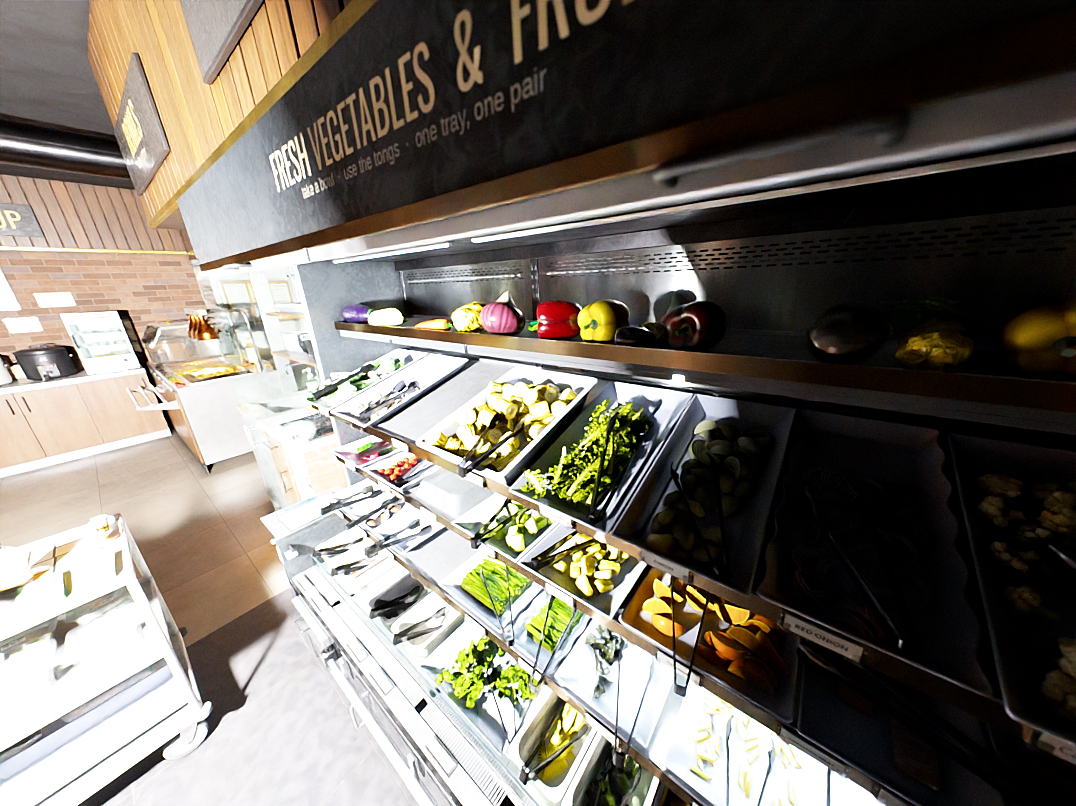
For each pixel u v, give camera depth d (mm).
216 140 1141
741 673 661
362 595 1488
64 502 3216
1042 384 409
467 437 887
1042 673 399
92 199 4240
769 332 842
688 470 750
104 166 2719
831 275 756
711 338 663
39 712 1112
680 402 930
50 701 1140
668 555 581
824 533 548
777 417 804
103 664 1244
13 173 3772
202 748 1432
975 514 532
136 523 2867
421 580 1204
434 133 386
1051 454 581
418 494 1304
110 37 1579
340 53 446
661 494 710
